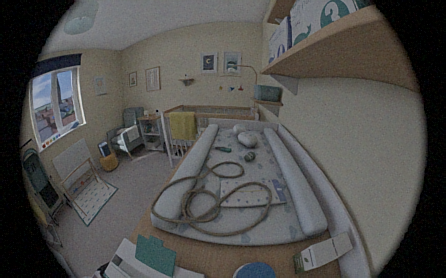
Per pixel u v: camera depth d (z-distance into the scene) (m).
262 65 1.489
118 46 1.268
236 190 0.318
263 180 0.353
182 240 0.209
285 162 0.412
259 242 0.193
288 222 0.226
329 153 0.306
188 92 1.891
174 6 0.739
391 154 0.068
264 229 0.219
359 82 0.149
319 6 0.072
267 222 0.235
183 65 1.684
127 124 2.042
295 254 0.153
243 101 1.851
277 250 0.182
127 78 1.841
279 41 0.339
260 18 1.067
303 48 0.144
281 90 0.809
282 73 0.473
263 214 0.248
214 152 0.530
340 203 0.183
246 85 1.730
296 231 0.199
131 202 1.097
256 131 0.781
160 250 0.128
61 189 0.538
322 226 0.171
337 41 0.072
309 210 0.218
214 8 0.899
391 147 0.069
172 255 0.125
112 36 0.842
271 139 0.605
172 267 0.111
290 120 0.663
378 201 0.079
